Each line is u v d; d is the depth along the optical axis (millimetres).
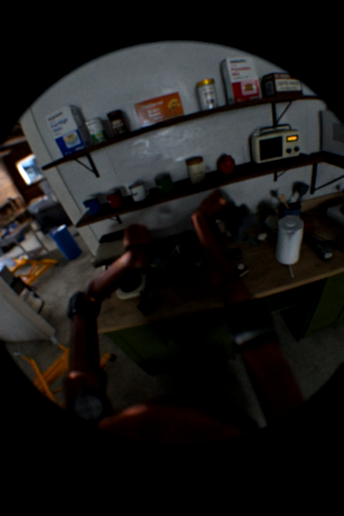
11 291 1641
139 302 991
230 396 1185
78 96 793
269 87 746
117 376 1498
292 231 808
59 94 767
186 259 1047
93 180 1049
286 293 1202
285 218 897
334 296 1003
